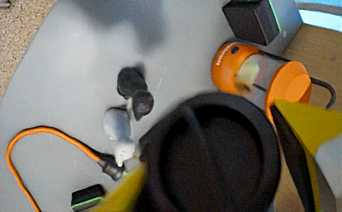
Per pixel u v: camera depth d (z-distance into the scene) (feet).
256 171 0.188
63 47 1.001
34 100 1.037
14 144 1.070
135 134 1.344
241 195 0.184
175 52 1.235
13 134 1.049
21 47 3.032
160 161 0.204
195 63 1.309
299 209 0.948
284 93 0.874
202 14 1.203
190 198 0.198
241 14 1.087
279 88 0.884
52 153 1.184
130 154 0.983
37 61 0.973
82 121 1.185
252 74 0.207
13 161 1.101
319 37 1.341
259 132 0.173
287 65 0.889
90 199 1.263
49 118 1.105
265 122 0.174
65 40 0.992
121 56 1.132
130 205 0.180
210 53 1.320
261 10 0.984
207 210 0.189
